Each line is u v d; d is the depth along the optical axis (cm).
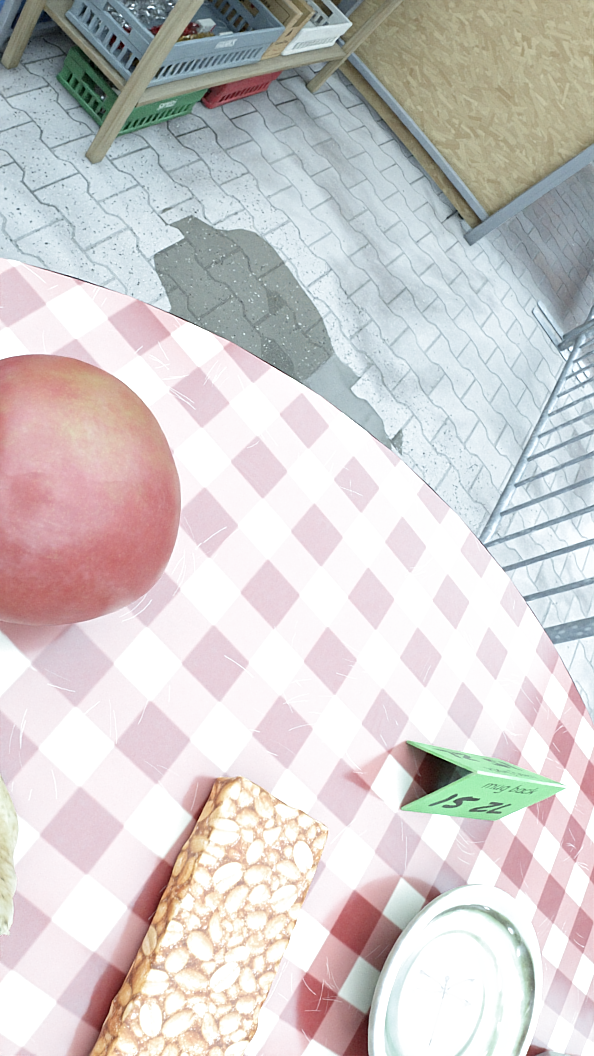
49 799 18.0
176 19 122.1
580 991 28.7
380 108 246.9
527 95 215.3
